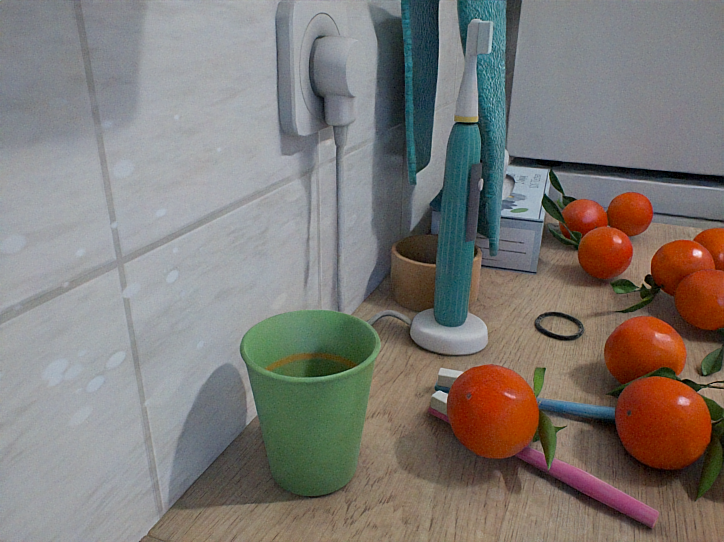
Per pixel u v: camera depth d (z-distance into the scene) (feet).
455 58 2.446
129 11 0.811
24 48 0.677
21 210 0.707
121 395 0.921
